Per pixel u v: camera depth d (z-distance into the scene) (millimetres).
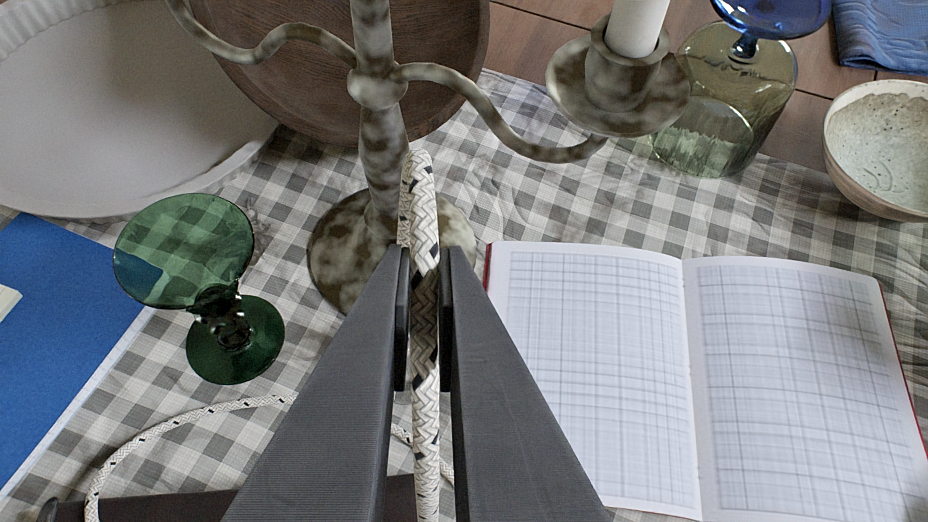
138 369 497
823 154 553
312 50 604
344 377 104
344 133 552
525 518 77
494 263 541
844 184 534
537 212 572
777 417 469
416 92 619
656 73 312
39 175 580
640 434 466
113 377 493
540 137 613
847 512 440
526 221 567
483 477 83
